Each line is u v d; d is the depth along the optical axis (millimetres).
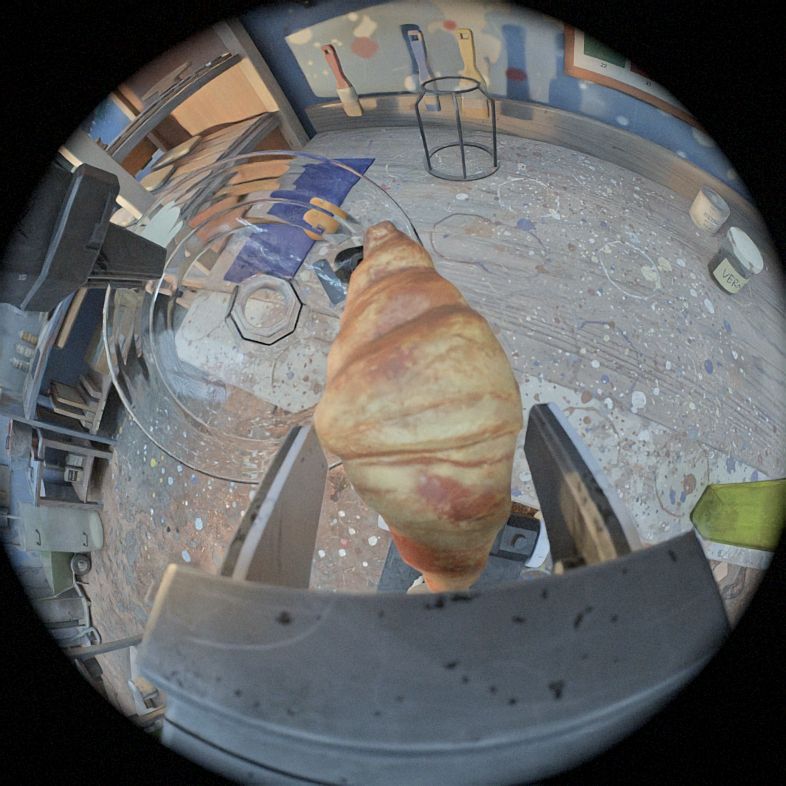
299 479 85
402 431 76
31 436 1069
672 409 295
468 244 421
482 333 80
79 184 53
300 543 79
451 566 87
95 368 1506
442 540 84
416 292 85
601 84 261
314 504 93
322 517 1249
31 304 80
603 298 353
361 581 1144
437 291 87
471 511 79
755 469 223
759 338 254
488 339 80
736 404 259
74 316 1192
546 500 78
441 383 74
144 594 1386
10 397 938
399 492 83
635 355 325
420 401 74
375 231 100
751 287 272
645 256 347
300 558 77
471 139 487
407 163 501
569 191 405
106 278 112
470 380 75
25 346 1039
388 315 85
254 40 330
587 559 50
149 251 130
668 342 314
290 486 79
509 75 350
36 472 1051
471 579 90
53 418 1488
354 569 1163
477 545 86
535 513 1057
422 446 78
